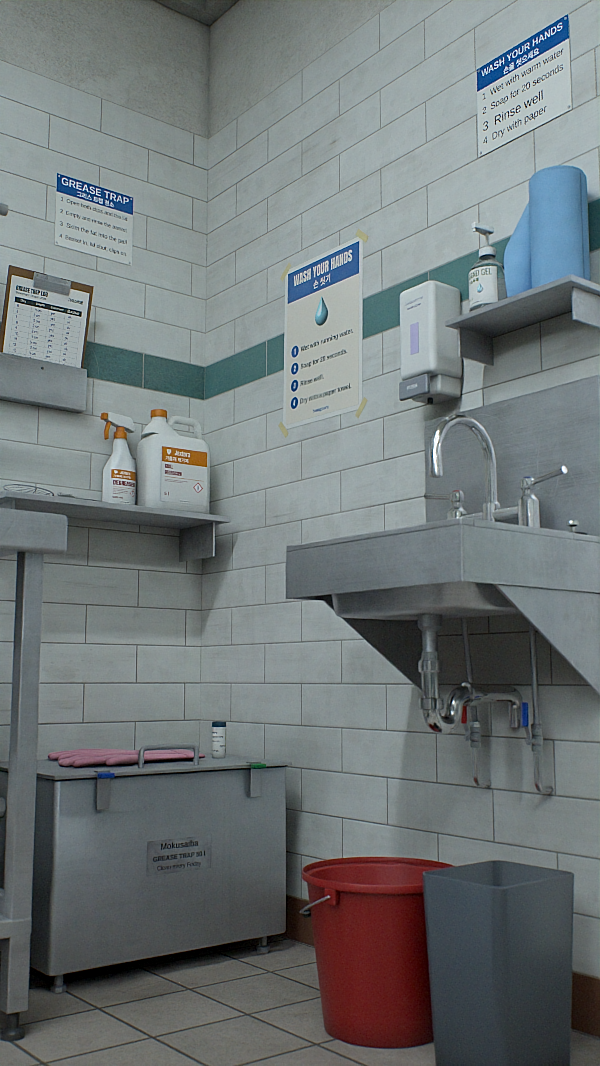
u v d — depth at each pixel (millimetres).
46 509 2533
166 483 2690
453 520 1626
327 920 1777
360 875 1990
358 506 2397
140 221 2901
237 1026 1839
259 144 2860
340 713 2383
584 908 1824
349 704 2362
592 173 1952
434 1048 1639
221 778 2290
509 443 2039
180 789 2223
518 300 1908
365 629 2050
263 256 2796
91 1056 1692
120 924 2103
